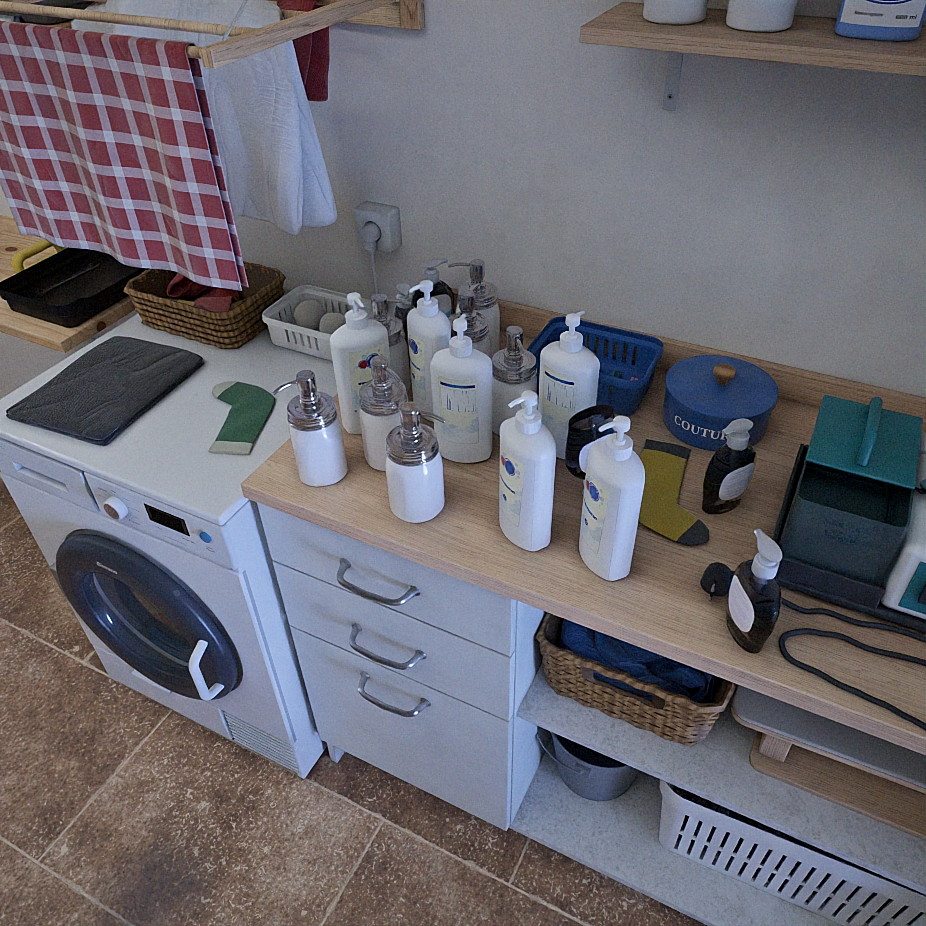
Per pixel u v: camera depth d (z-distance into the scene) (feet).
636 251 4.468
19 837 5.617
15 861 5.490
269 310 5.298
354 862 5.442
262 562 4.541
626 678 4.027
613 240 4.493
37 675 6.656
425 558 3.663
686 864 5.018
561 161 4.359
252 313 5.308
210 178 3.627
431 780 5.254
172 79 3.383
